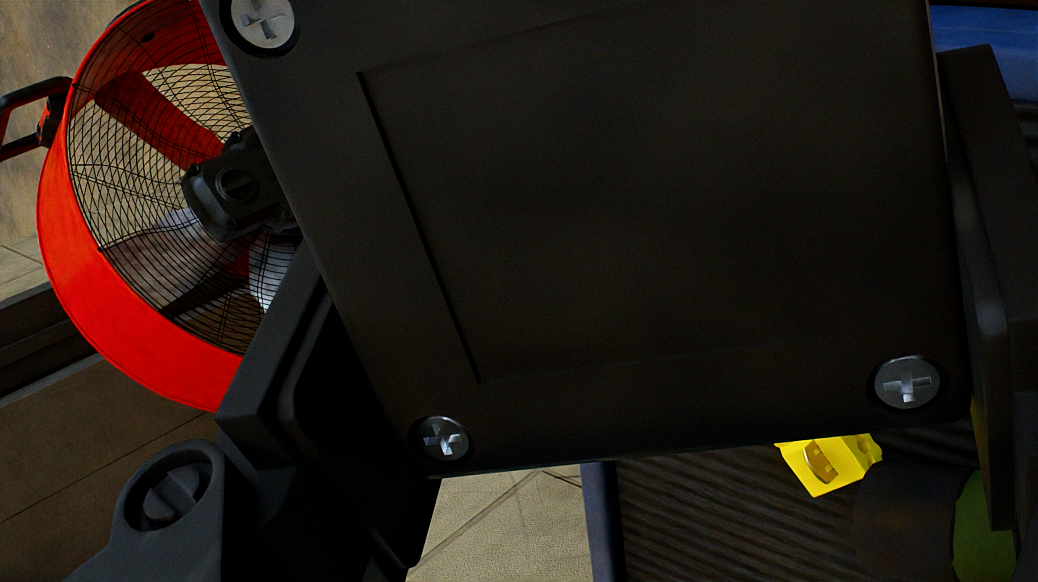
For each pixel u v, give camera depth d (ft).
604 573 1.271
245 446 0.313
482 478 3.424
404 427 0.345
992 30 0.811
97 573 0.310
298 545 0.311
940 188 0.266
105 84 4.863
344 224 0.307
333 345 0.333
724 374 0.308
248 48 0.287
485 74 0.276
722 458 1.091
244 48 0.286
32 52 9.896
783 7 0.249
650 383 0.316
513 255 0.304
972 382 0.294
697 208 0.284
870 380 0.303
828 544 1.037
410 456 0.352
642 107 0.272
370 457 0.344
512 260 0.305
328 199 0.304
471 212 0.299
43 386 5.458
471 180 0.294
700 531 1.160
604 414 0.326
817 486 0.962
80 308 4.599
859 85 0.255
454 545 3.112
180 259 4.748
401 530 0.357
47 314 5.554
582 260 0.300
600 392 0.321
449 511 3.275
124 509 0.300
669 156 0.278
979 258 0.250
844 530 1.015
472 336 0.323
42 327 5.544
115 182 9.656
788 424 0.313
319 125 0.291
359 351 0.332
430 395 0.336
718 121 0.270
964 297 0.274
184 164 4.905
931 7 0.912
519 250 0.303
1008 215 0.252
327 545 0.323
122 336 4.508
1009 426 0.257
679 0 0.256
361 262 0.313
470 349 0.326
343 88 0.284
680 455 1.134
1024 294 0.231
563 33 0.266
